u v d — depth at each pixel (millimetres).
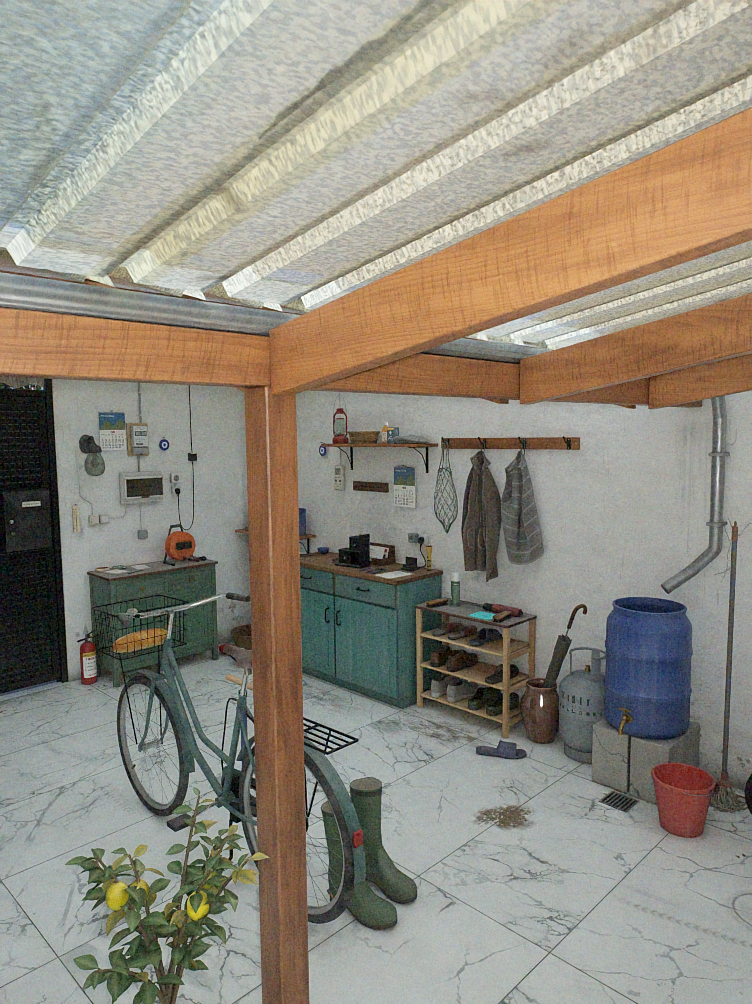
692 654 3406
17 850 3038
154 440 5488
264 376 1591
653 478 3670
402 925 2545
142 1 656
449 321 1225
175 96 807
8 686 4846
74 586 5111
